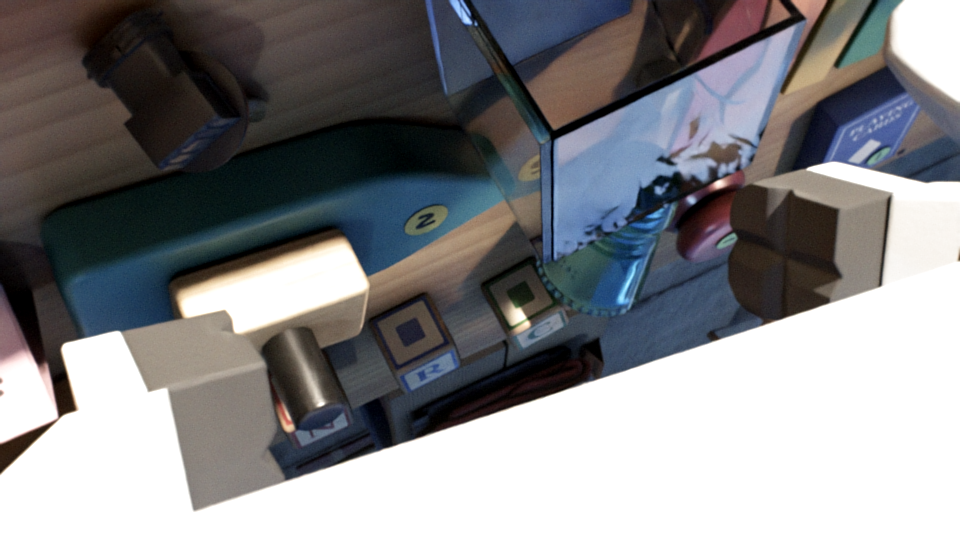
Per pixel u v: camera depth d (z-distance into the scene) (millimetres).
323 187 304
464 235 438
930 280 62
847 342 53
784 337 55
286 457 2915
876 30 409
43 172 273
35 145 262
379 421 2591
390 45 297
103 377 76
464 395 1689
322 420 301
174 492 74
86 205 288
